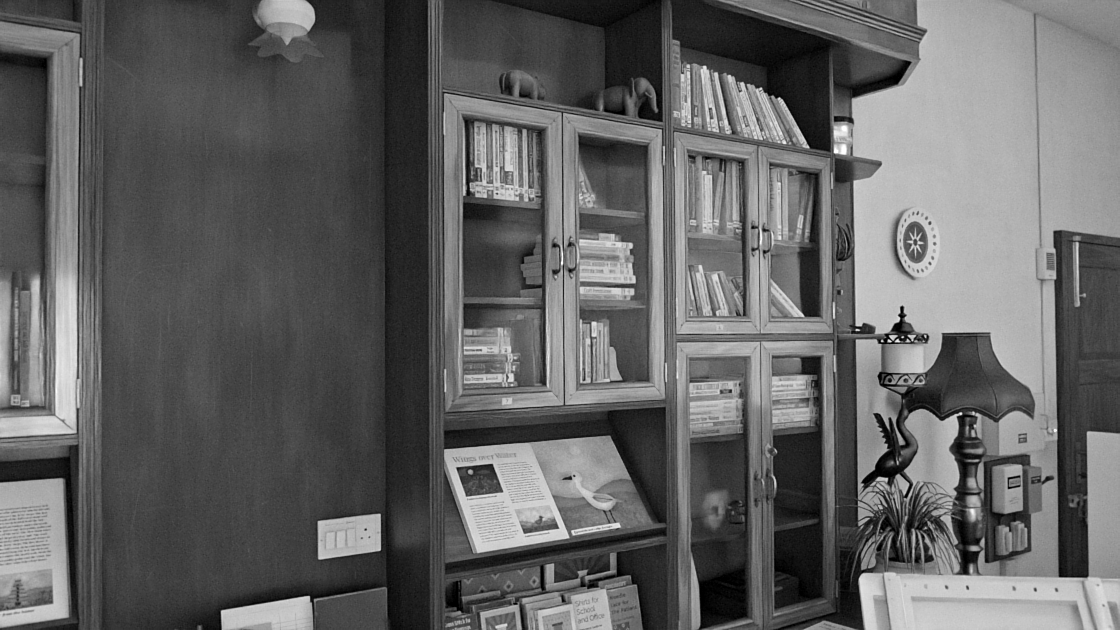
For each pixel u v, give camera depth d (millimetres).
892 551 2656
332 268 1992
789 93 2735
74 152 1481
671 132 2240
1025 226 3717
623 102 2218
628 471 2315
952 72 3432
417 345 1898
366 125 2046
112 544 1725
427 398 1852
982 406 2793
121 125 1751
